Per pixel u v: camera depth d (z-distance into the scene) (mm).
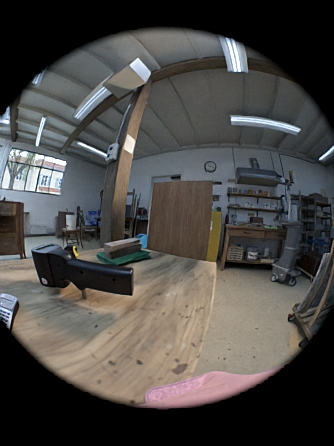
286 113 593
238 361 208
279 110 649
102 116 1584
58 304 131
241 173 1791
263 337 316
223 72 511
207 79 699
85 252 483
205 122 1774
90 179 3804
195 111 1515
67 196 3033
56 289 172
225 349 358
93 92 760
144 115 1729
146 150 3244
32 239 1701
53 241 2121
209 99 1142
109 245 406
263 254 1739
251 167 2059
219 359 283
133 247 536
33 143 1364
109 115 1601
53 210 2596
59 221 2521
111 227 725
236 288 1184
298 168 1358
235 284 1289
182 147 2868
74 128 1697
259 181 1785
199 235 735
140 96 718
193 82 851
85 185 3647
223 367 204
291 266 899
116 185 730
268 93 480
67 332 79
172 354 91
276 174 1508
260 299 822
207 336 529
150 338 125
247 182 2022
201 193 750
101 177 4268
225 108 1241
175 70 596
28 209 1755
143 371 54
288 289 756
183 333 140
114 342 101
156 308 213
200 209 746
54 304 124
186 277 379
